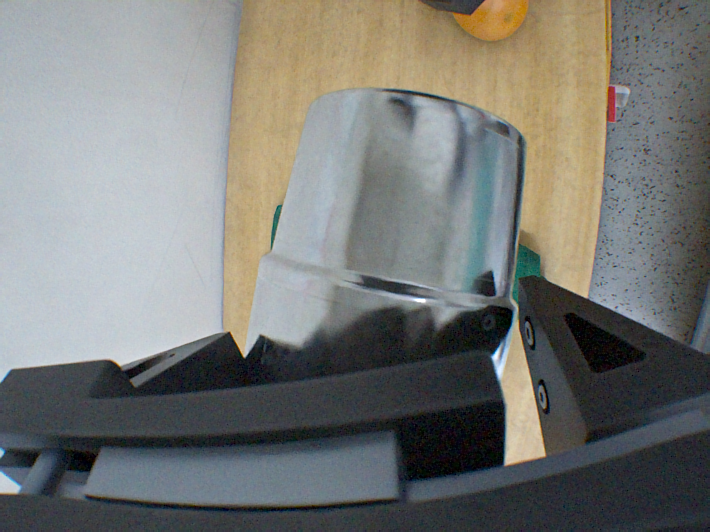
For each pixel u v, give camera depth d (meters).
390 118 0.091
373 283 0.089
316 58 0.450
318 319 0.091
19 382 0.064
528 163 0.350
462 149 0.090
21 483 0.063
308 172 0.102
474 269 0.093
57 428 0.052
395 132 0.090
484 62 0.356
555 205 0.342
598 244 0.963
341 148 0.095
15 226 0.334
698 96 0.774
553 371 0.076
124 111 0.415
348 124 0.095
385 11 0.399
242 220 0.536
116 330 0.451
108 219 0.425
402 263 0.089
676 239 0.849
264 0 0.480
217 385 0.096
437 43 0.377
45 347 0.375
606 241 0.951
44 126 0.340
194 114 0.497
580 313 0.080
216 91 0.518
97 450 0.051
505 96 0.351
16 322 0.344
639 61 0.835
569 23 0.308
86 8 0.343
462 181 0.090
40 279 0.364
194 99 0.492
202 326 0.566
